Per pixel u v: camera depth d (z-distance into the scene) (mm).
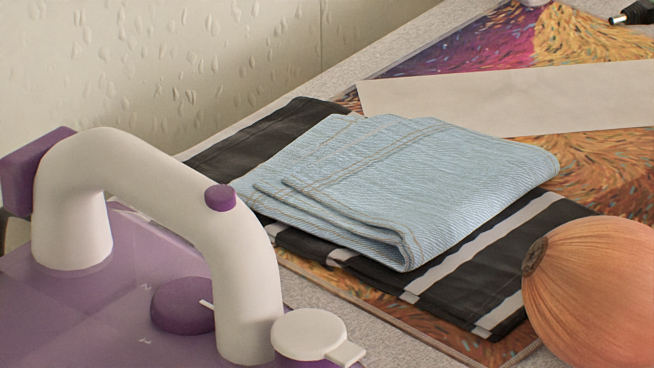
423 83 1148
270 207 1019
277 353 831
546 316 889
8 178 900
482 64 1167
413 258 970
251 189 1032
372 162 1053
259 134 1095
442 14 1226
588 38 1193
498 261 989
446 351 934
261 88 1261
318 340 825
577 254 882
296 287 983
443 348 936
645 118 1111
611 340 878
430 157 1056
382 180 1038
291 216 1012
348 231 999
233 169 1064
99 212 910
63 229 903
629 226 894
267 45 1250
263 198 1026
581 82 1147
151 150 859
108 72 1140
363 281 978
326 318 838
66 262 911
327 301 973
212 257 832
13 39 1070
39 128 1112
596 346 882
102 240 917
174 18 1169
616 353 883
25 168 897
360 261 988
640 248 882
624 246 881
